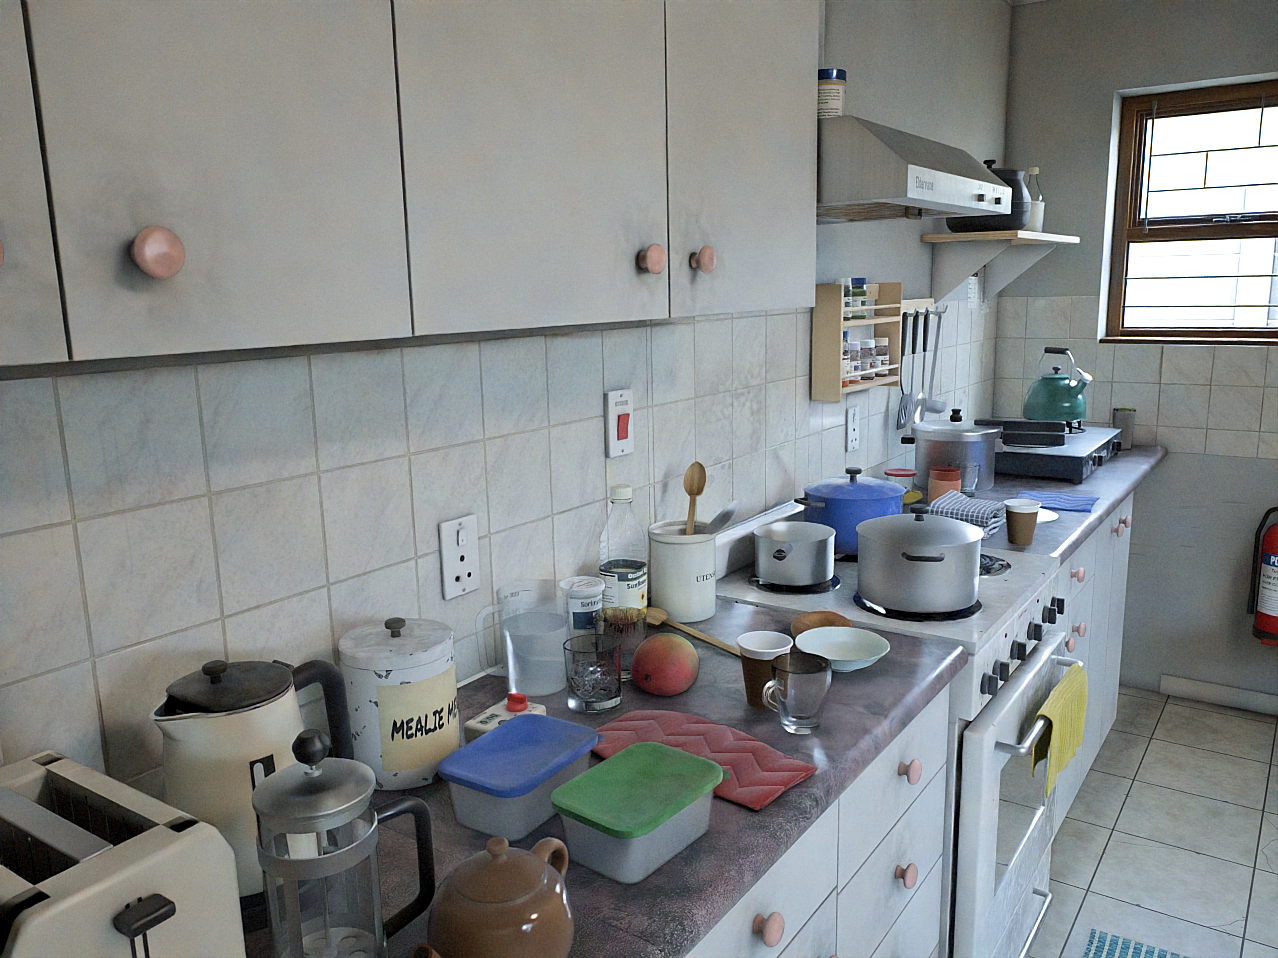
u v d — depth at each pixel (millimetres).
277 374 1201
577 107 1117
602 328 1721
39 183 668
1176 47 3220
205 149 762
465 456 1476
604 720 1374
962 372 3407
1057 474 2868
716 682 1496
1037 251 3400
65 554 1017
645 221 1245
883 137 1610
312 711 1290
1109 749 3160
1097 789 2917
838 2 2356
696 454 2018
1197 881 2466
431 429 1415
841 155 1612
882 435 2850
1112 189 3475
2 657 977
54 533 1006
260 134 799
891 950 1524
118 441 1050
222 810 926
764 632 1443
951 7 2985
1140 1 3256
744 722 1358
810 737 1309
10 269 659
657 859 1040
